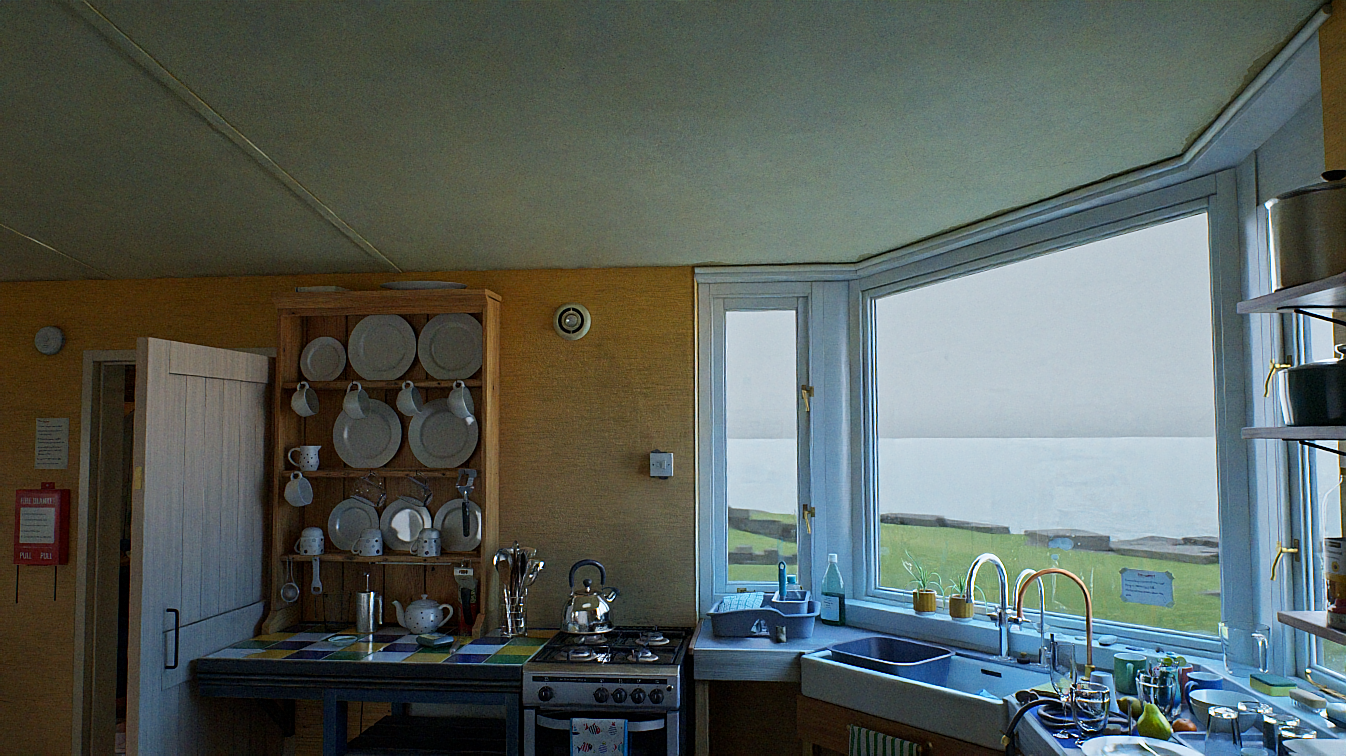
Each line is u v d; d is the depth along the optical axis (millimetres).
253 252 3514
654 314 3619
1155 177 2703
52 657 3781
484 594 3450
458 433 3644
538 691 2965
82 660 3767
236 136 2587
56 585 3796
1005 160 2691
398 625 3627
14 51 2187
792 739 3479
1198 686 2346
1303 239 1687
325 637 3413
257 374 3514
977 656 3008
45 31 2106
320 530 3588
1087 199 2860
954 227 3192
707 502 3679
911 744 2683
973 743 2592
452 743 3205
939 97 2351
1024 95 2336
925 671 2908
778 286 3700
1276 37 2074
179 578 3054
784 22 2048
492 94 2363
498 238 3346
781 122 2489
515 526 3624
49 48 2174
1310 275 1675
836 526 3626
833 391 3656
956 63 2198
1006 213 3058
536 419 3640
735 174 2806
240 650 3203
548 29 2084
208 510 3217
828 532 3627
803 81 2286
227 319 3789
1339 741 1718
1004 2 1967
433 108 2436
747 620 3295
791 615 3251
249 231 3304
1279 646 2398
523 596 3398
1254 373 2514
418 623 3434
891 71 2236
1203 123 2462
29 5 2010
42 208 3116
